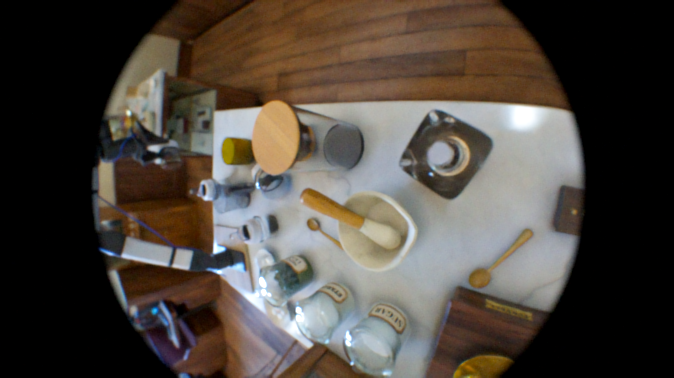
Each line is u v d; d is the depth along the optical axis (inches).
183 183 131.13
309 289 21.67
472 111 12.20
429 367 12.11
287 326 24.59
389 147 15.47
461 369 10.18
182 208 116.43
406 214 12.04
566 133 9.41
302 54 66.31
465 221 13.01
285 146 11.24
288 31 69.08
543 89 33.62
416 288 15.19
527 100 35.67
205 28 102.07
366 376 18.18
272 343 92.41
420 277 14.97
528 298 11.05
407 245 12.19
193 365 107.08
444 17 42.15
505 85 37.58
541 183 10.47
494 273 12.19
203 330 114.84
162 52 104.89
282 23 70.47
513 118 10.99
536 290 10.78
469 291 12.45
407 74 48.51
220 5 78.31
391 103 15.07
